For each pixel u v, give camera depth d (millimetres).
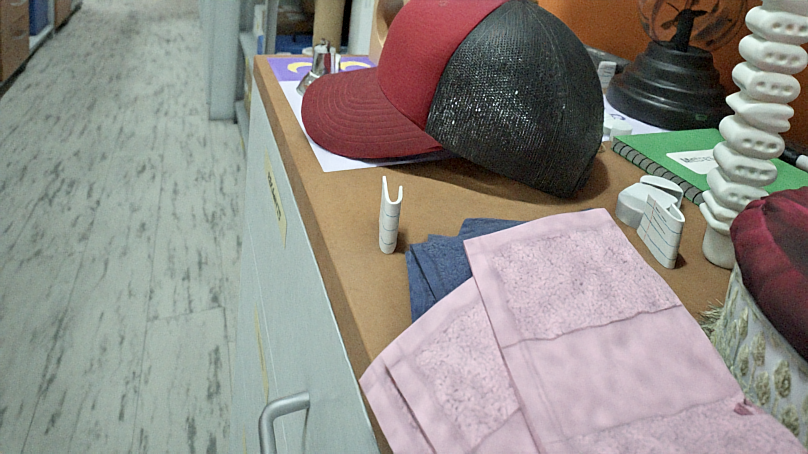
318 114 452
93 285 1395
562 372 209
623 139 501
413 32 414
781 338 201
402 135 412
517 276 242
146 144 2179
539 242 254
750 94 316
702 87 583
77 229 1607
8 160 1941
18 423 1036
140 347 1226
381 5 693
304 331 363
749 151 320
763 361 208
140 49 3404
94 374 1149
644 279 244
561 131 377
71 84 2706
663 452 182
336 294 294
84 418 1056
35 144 2075
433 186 401
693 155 481
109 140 2175
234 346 1257
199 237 1636
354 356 261
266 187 543
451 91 385
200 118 2490
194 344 1250
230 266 1525
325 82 488
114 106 2506
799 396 191
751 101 319
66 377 1136
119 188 1845
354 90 457
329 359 302
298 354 378
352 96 452
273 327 477
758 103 315
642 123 589
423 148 404
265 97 570
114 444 1015
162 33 3828
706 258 347
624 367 213
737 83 330
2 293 1339
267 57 674
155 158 2077
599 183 435
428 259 277
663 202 385
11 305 1305
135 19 4125
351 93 456
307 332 355
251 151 668
